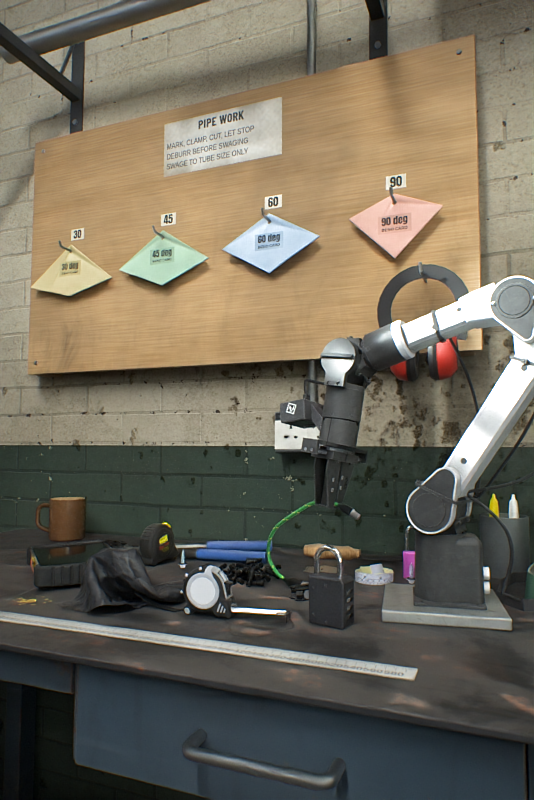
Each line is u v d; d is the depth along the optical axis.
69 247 1.446
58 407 1.540
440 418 1.172
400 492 1.191
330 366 0.865
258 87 1.381
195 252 1.308
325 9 1.330
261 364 1.328
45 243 1.508
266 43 1.381
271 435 1.307
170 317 1.349
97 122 1.558
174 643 0.646
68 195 1.490
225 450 1.347
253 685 0.537
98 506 1.470
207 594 0.749
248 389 1.336
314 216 1.232
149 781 0.594
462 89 1.134
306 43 1.342
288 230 1.226
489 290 0.753
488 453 0.749
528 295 0.708
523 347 0.726
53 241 1.498
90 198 1.463
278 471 1.294
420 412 1.187
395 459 1.200
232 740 0.563
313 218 1.233
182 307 1.339
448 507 0.747
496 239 1.156
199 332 1.318
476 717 0.475
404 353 0.824
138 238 1.399
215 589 0.746
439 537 0.764
